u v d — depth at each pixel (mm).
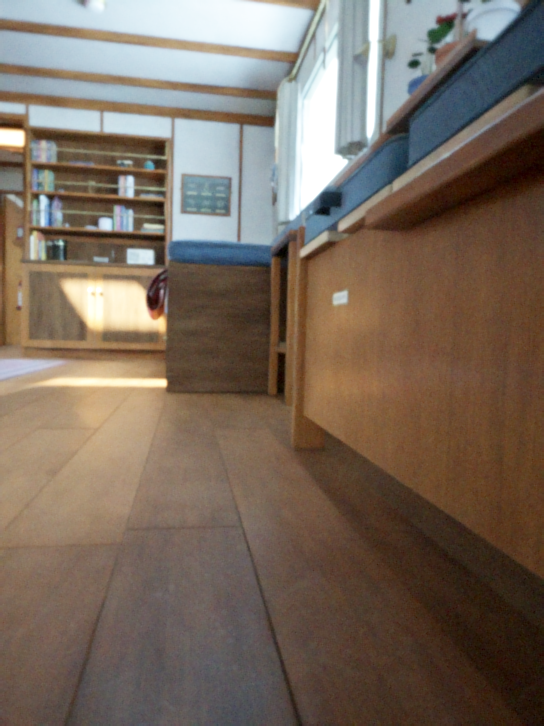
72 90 4410
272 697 329
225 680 344
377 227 563
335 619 422
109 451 992
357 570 512
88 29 3491
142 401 1726
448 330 478
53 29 3457
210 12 3291
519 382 375
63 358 4252
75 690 331
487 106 394
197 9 3264
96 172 4535
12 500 694
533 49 343
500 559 468
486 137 343
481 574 497
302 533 605
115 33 3519
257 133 4825
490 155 340
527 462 365
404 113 1468
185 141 4727
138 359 4414
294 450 1045
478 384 427
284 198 3663
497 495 399
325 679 347
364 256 708
